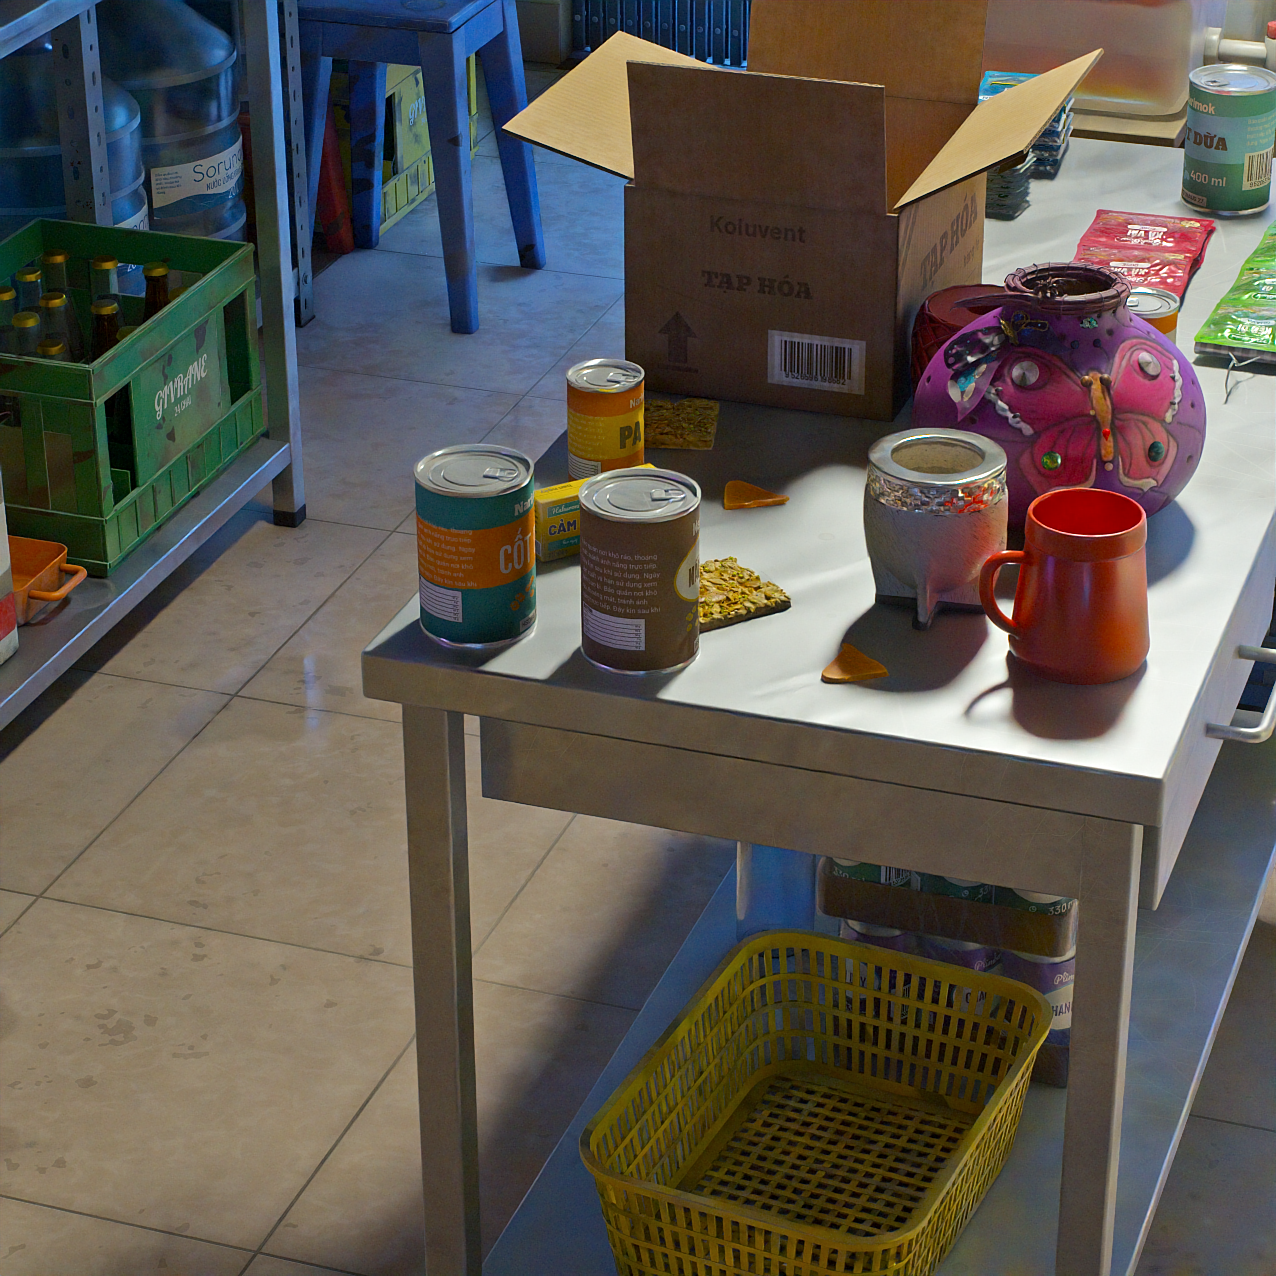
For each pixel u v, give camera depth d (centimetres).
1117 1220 246.2
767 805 215.2
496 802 346.2
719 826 217.2
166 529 379.5
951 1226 239.5
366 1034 307.9
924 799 211.1
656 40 575.7
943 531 209.2
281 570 396.1
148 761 354.5
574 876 332.9
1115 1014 206.5
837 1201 247.8
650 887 330.9
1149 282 265.2
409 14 449.0
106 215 405.1
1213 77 282.1
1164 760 198.0
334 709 364.7
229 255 391.4
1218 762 308.0
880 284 238.8
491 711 210.0
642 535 203.6
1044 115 239.4
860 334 241.0
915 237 241.4
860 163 234.5
